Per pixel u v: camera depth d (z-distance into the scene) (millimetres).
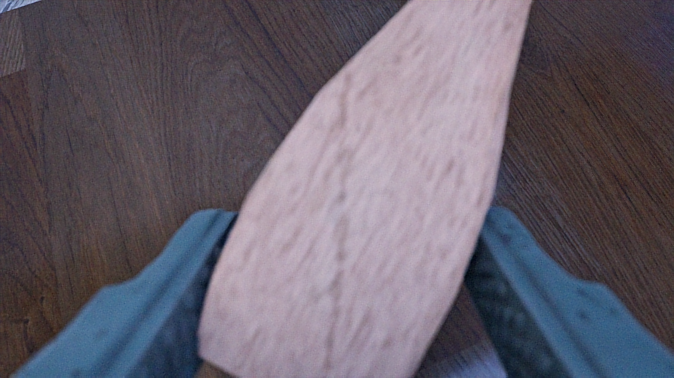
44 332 249
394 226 77
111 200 282
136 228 273
